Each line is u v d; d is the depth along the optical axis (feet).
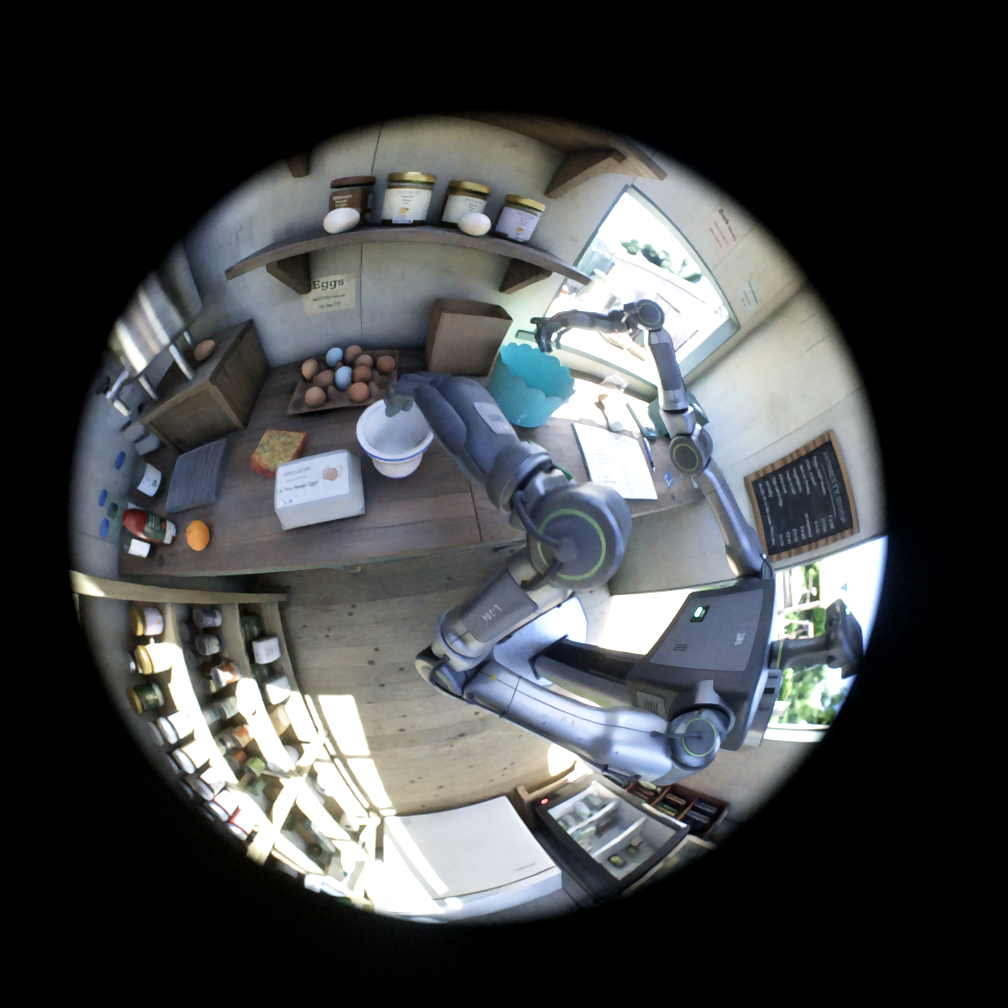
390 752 2.712
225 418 0.912
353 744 2.566
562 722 0.734
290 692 2.212
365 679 3.158
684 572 3.031
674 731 0.465
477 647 0.848
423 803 2.277
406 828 1.512
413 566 4.014
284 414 1.236
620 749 0.509
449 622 0.918
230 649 1.437
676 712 0.614
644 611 5.149
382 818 1.768
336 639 3.242
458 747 3.086
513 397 1.463
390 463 1.036
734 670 0.499
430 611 3.863
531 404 1.452
